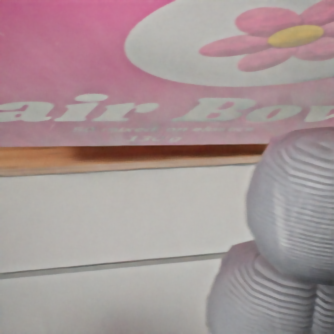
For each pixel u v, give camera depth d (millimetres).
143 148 345
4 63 175
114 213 353
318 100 235
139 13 159
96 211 351
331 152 69
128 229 354
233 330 82
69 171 343
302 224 68
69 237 344
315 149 70
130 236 353
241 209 374
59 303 336
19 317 329
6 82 187
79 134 236
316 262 69
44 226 342
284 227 69
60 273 339
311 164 69
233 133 258
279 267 73
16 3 148
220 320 83
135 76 194
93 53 176
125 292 346
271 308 80
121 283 346
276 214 70
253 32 177
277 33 179
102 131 236
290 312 80
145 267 352
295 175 69
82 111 215
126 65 186
